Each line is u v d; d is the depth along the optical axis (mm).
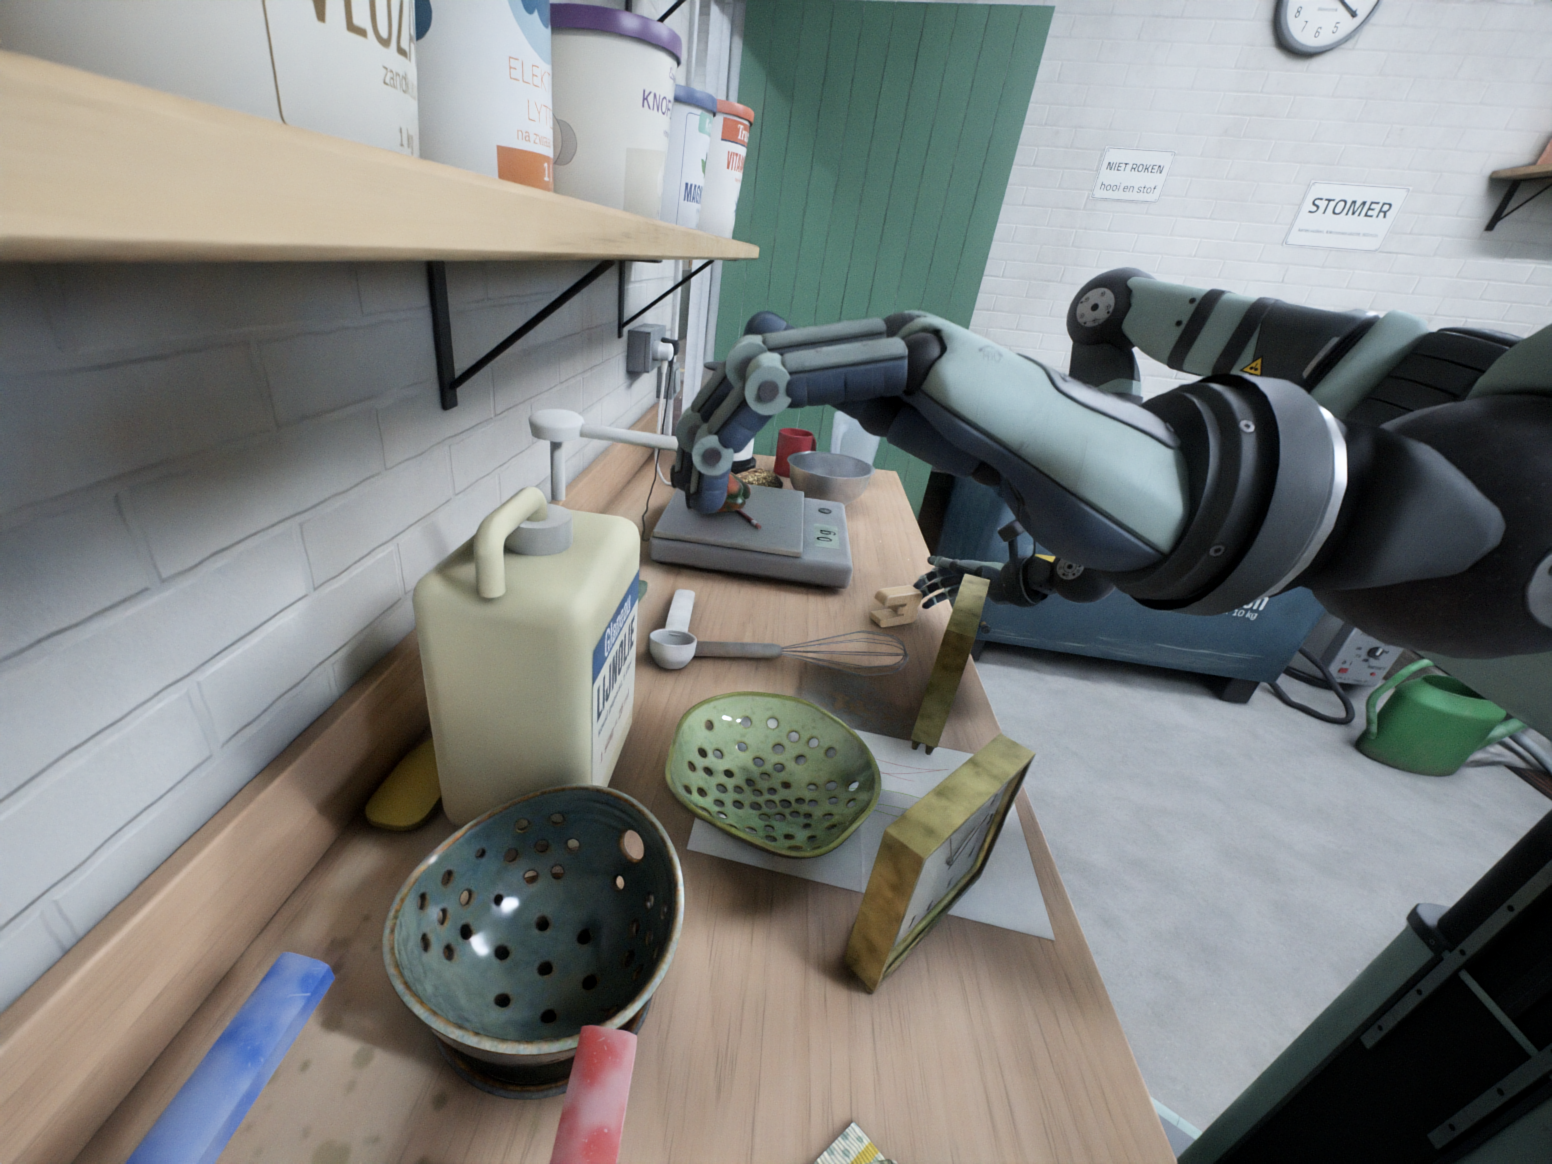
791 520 1076
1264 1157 725
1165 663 2379
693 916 492
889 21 2046
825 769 608
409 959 371
